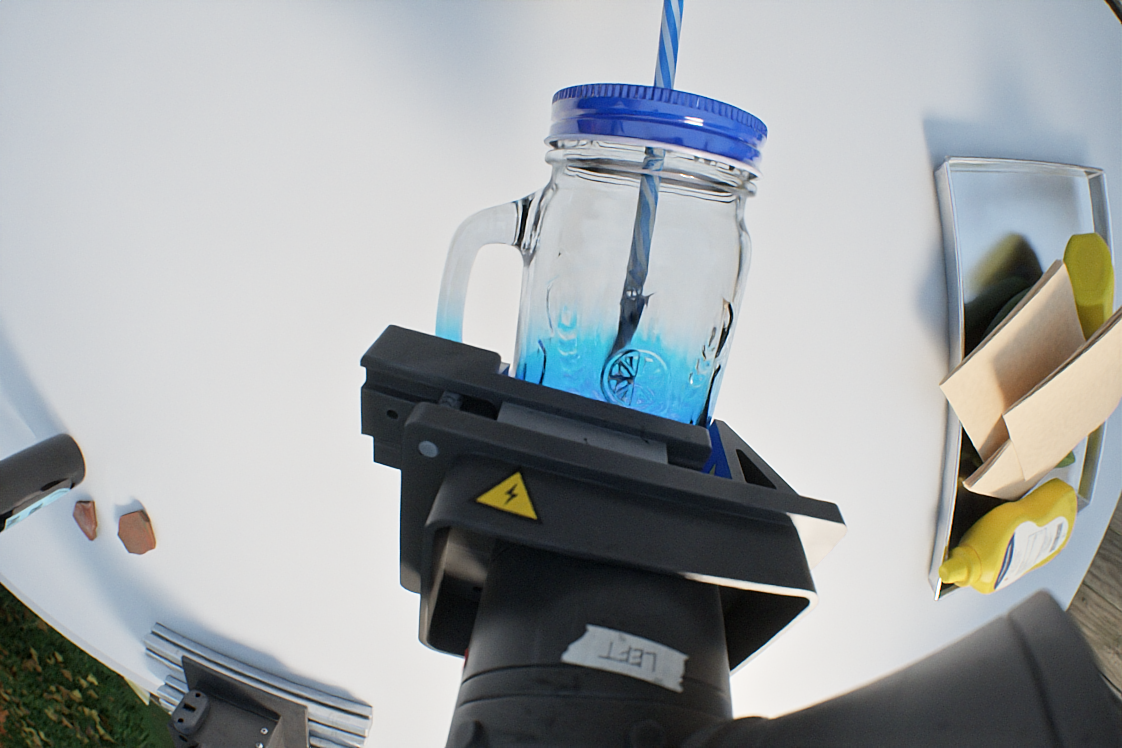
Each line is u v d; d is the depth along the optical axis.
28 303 0.281
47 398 0.302
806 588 0.086
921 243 0.317
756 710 0.412
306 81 0.270
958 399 0.302
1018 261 0.324
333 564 0.348
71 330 0.292
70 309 0.288
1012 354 0.277
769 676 0.401
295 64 0.266
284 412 0.320
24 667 1.300
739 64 0.284
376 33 0.266
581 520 0.089
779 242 0.313
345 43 0.266
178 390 0.311
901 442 0.353
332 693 0.380
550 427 0.107
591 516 0.090
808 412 0.341
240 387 0.314
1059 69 0.279
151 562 0.342
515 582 0.089
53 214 0.267
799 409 0.340
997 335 0.271
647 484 0.097
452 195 0.295
